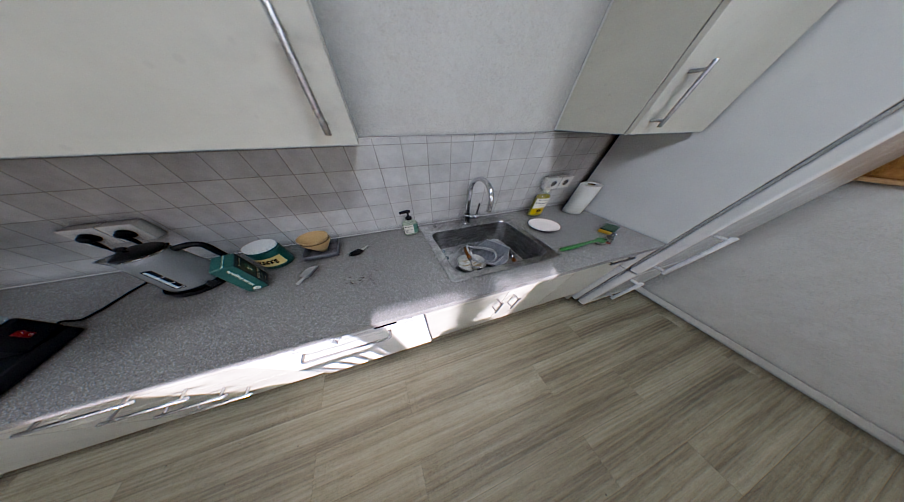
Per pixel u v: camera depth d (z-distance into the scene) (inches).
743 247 40.84
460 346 47.68
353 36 17.54
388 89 21.27
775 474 30.57
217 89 10.66
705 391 39.80
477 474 30.62
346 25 16.93
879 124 17.77
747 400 38.53
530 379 41.67
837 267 32.61
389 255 31.37
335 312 22.24
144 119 10.72
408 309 22.57
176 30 8.90
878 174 27.67
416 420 36.08
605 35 22.19
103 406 19.87
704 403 38.14
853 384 34.53
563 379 41.66
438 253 31.67
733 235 36.97
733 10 15.47
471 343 48.31
